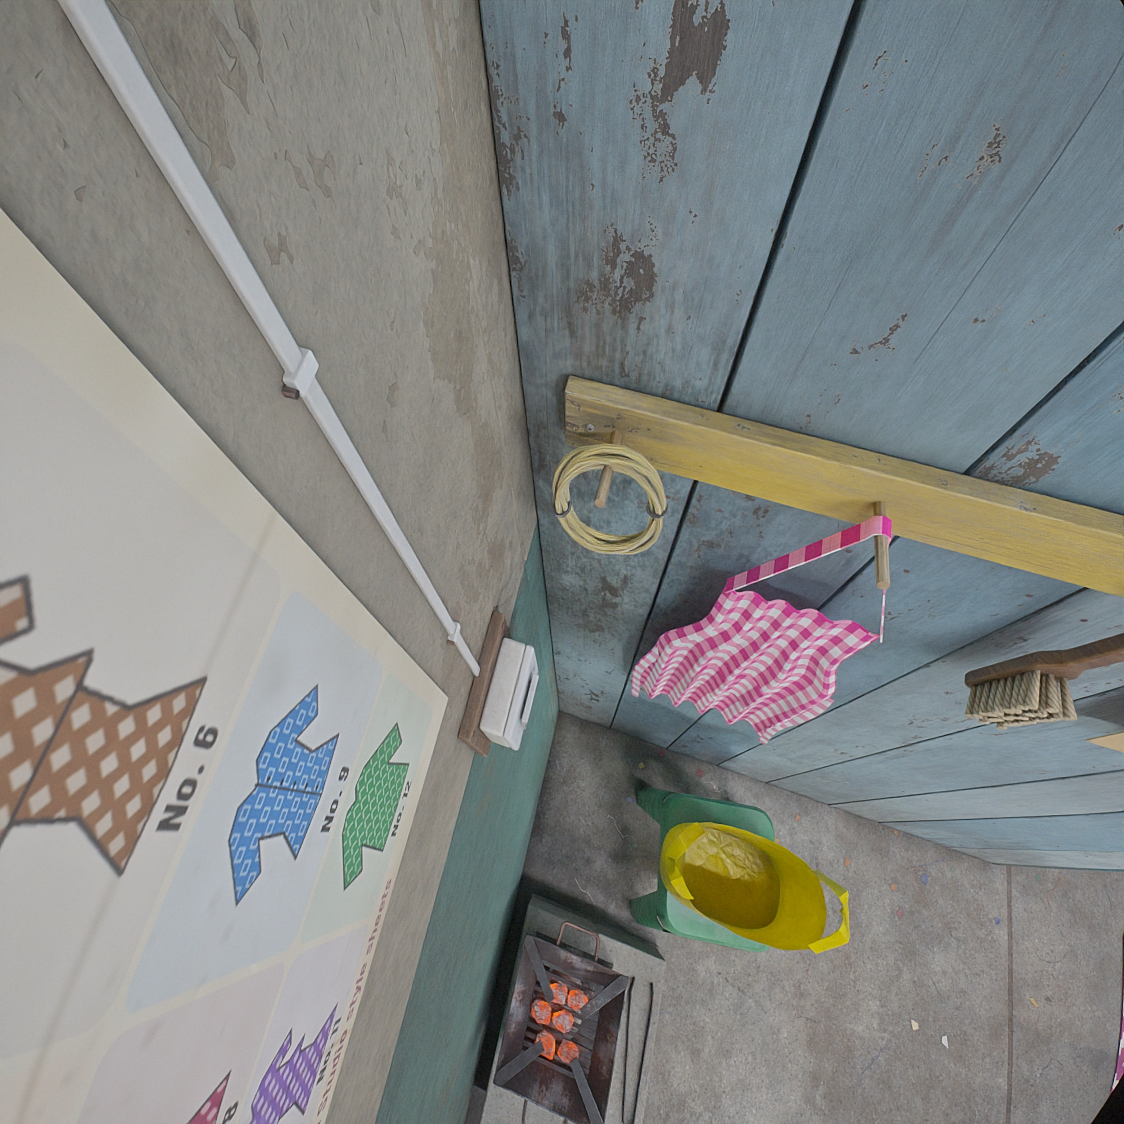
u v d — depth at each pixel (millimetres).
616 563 765
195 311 153
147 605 152
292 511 215
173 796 176
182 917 191
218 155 150
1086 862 1275
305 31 172
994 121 247
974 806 1191
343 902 332
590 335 435
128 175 128
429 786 485
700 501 573
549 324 440
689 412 454
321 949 314
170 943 188
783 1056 1526
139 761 159
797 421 436
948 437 400
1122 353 311
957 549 468
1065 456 381
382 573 306
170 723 168
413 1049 641
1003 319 318
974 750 914
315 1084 346
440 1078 897
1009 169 259
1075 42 216
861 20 235
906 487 427
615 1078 1372
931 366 358
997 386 354
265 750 221
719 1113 1492
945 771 1058
